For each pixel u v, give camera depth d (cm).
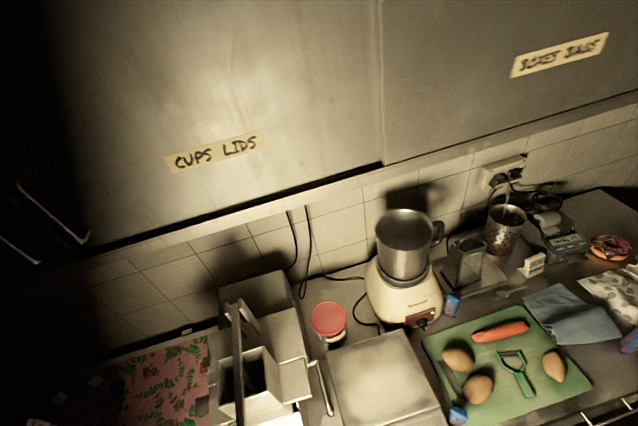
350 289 116.3
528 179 115.7
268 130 50.7
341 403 80.2
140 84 41.9
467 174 106.2
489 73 51.2
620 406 126.7
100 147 46.3
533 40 49.1
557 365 82.1
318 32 42.7
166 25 38.2
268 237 104.3
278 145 53.0
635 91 60.8
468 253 96.1
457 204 115.8
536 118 60.1
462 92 52.4
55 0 34.5
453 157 61.3
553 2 45.8
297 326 77.6
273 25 40.9
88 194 50.9
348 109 51.5
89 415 104.2
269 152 53.5
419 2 41.6
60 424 103.9
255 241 104.1
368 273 103.7
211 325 132.2
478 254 97.9
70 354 122.9
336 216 105.1
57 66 38.5
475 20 44.9
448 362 86.9
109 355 130.0
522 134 61.5
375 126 54.9
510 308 98.1
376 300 98.8
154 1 36.5
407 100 51.1
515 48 49.3
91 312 109.1
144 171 50.5
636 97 61.9
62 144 44.8
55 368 127.0
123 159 48.3
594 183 127.3
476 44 47.4
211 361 75.0
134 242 59.0
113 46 38.4
